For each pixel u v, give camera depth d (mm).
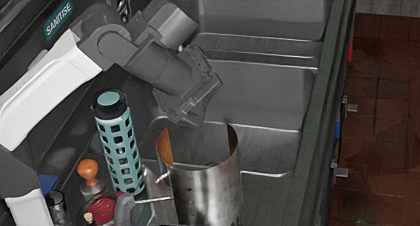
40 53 1439
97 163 1378
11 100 856
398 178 2545
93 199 1348
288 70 1723
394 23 3271
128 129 1278
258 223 1300
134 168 1339
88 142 1537
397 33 3304
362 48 3290
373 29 3328
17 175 893
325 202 2110
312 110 1563
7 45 1375
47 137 1527
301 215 1292
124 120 1257
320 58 1769
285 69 1723
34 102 860
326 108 1548
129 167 1328
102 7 862
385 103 2923
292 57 1749
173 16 868
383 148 2689
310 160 1426
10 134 866
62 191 1417
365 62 3191
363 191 2507
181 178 1143
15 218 968
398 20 3253
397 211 2409
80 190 1415
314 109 1565
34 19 1461
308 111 1563
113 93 1260
